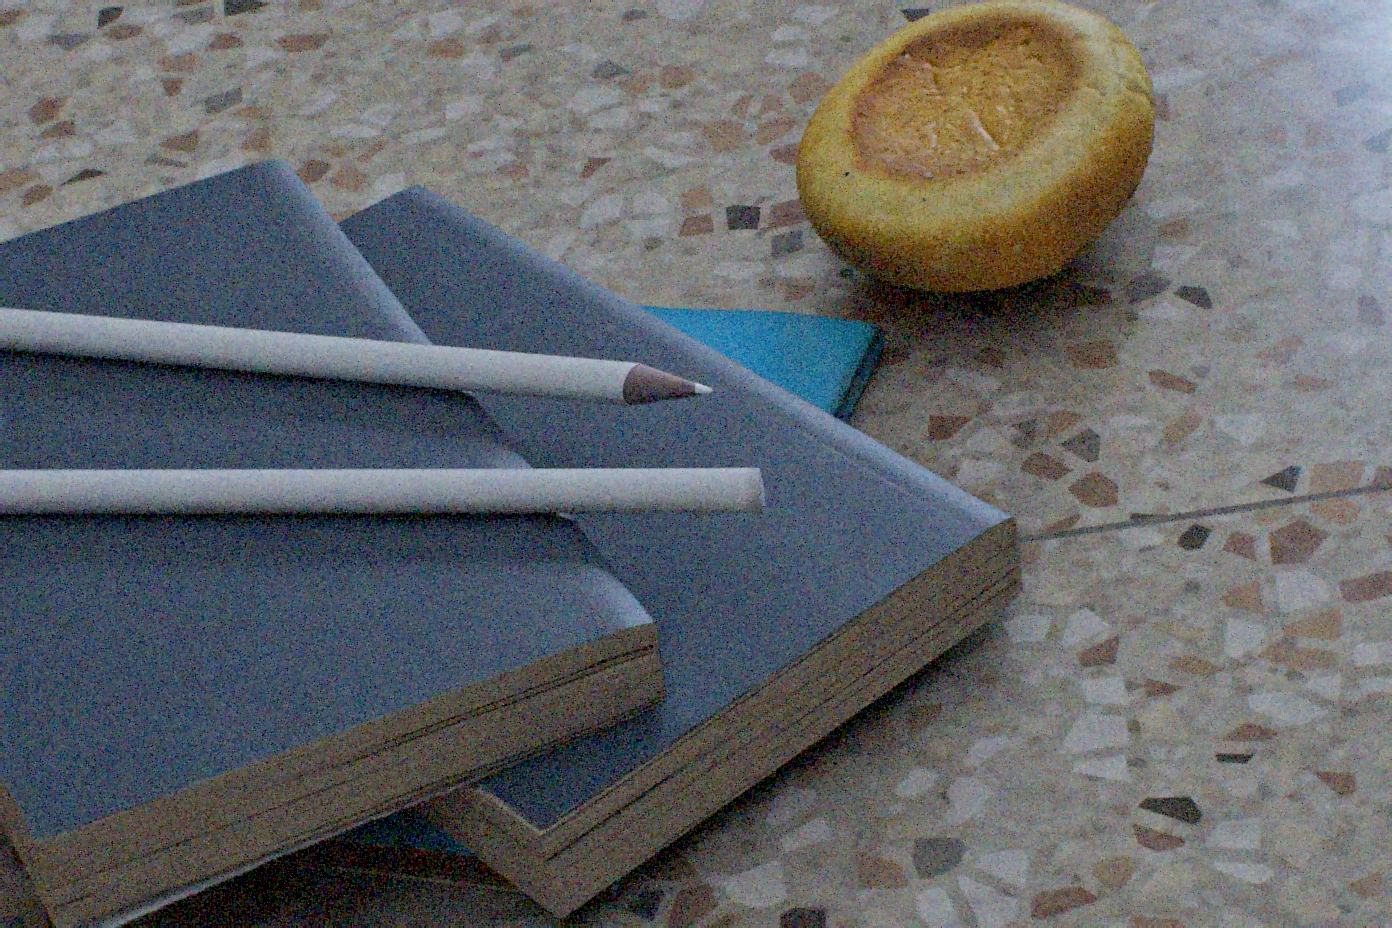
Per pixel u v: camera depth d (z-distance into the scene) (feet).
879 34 2.842
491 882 2.150
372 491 2.162
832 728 2.183
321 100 2.901
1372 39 2.723
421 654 2.069
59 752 2.026
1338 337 2.441
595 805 2.071
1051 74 2.507
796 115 2.769
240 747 2.017
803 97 2.787
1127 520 2.326
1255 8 2.784
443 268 2.505
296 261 2.406
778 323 2.509
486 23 2.954
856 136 2.512
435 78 2.899
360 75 2.922
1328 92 2.676
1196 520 2.315
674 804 2.115
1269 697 2.174
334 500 2.166
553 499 2.148
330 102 2.896
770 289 2.593
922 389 2.471
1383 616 2.214
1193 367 2.441
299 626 2.098
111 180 2.858
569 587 2.108
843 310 2.558
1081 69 2.495
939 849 2.119
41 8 3.100
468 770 2.077
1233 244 2.545
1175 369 2.443
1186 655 2.216
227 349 2.294
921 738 2.196
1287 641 2.211
